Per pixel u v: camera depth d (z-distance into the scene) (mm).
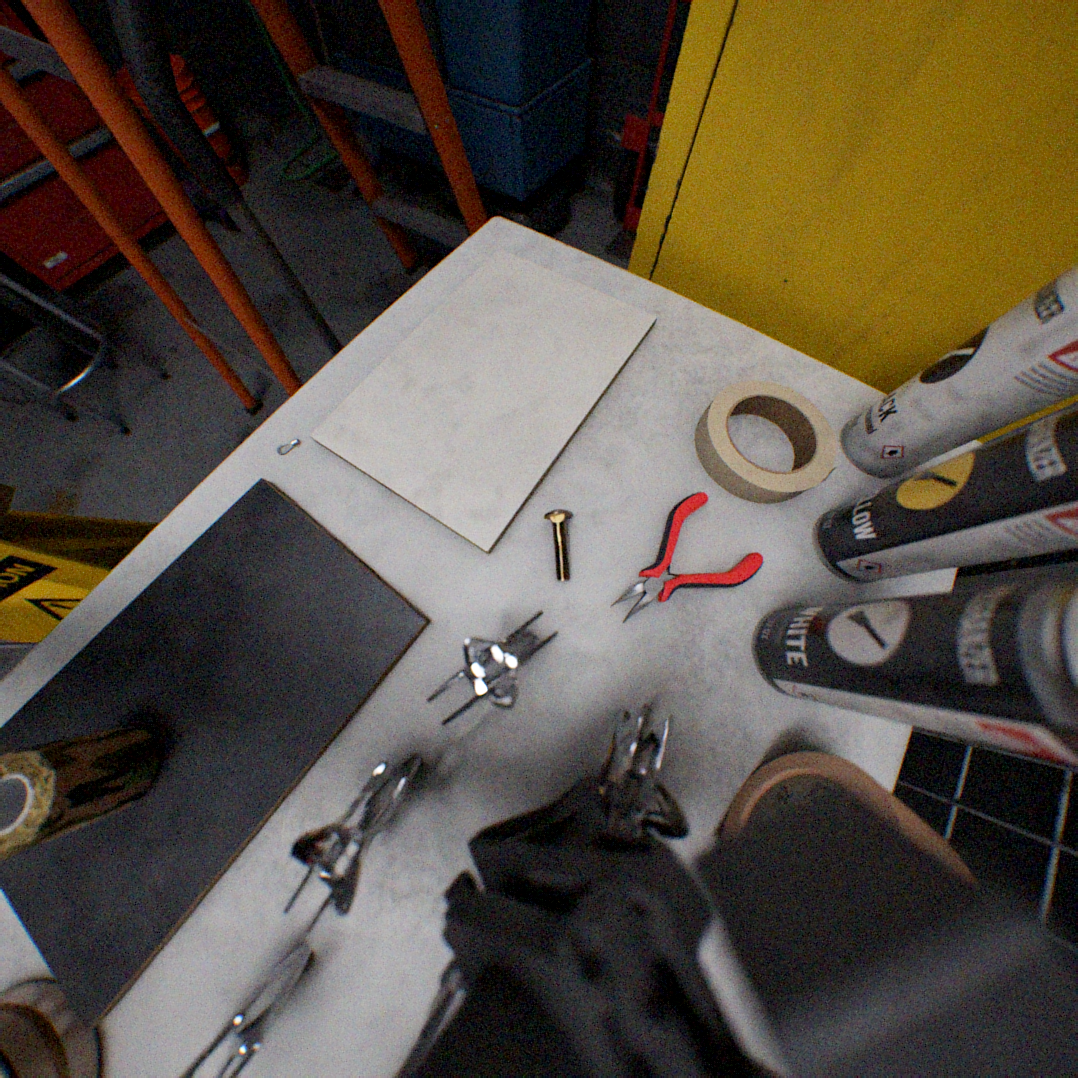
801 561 248
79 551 706
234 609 230
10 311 1362
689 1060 56
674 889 75
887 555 202
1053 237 205
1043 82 169
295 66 760
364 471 263
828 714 216
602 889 74
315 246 1458
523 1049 66
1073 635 87
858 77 201
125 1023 170
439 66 1024
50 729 206
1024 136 184
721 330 319
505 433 272
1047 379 166
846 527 224
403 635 225
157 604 231
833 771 164
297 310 1335
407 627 227
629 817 149
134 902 179
